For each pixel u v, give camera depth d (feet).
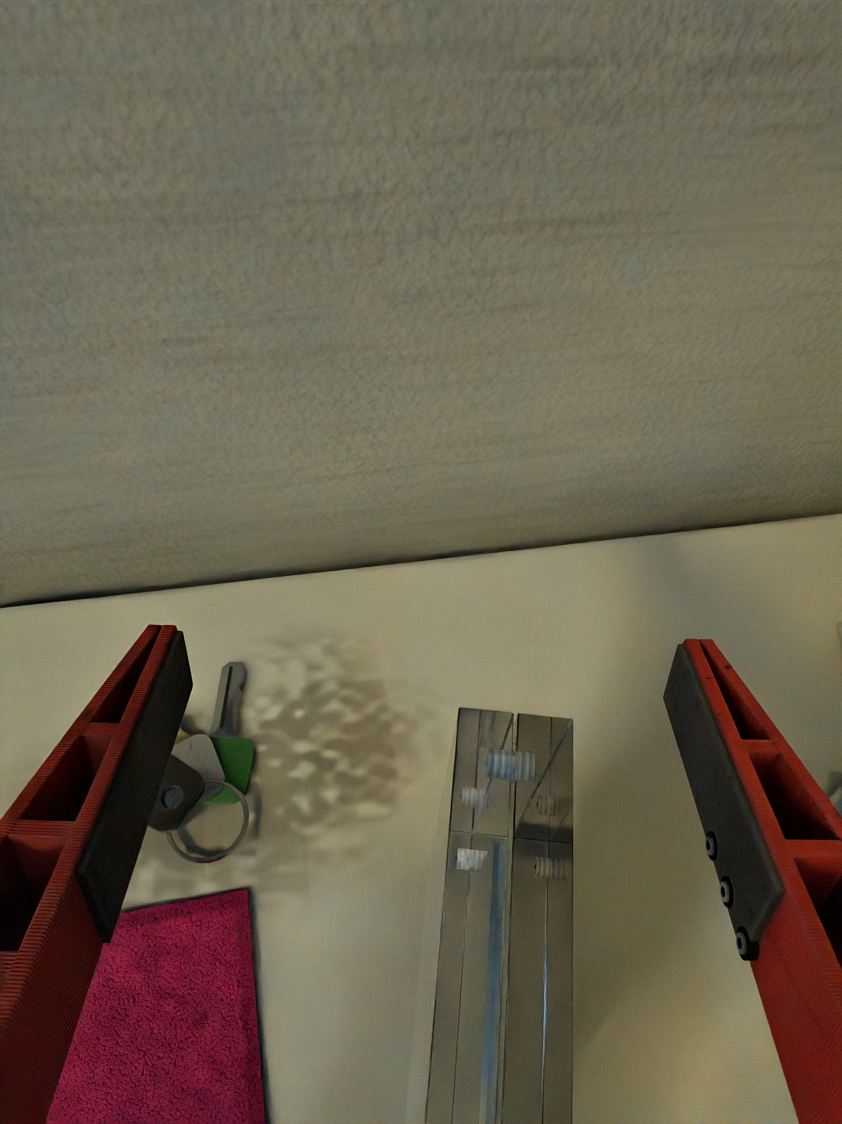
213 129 0.613
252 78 0.586
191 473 0.944
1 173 0.615
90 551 1.042
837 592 1.026
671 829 0.853
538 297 0.802
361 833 0.841
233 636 0.965
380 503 1.051
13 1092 0.230
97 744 0.326
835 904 0.294
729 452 1.074
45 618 0.971
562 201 0.713
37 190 0.631
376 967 0.771
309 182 0.662
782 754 0.323
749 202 0.743
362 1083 0.718
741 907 0.301
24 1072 0.237
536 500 1.100
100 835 0.286
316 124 0.622
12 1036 0.229
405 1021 0.746
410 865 0.825
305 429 0.911
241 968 0.759
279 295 0.752
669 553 1.052
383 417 0.914
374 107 0.618
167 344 0.780
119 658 0.945
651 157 0.690
